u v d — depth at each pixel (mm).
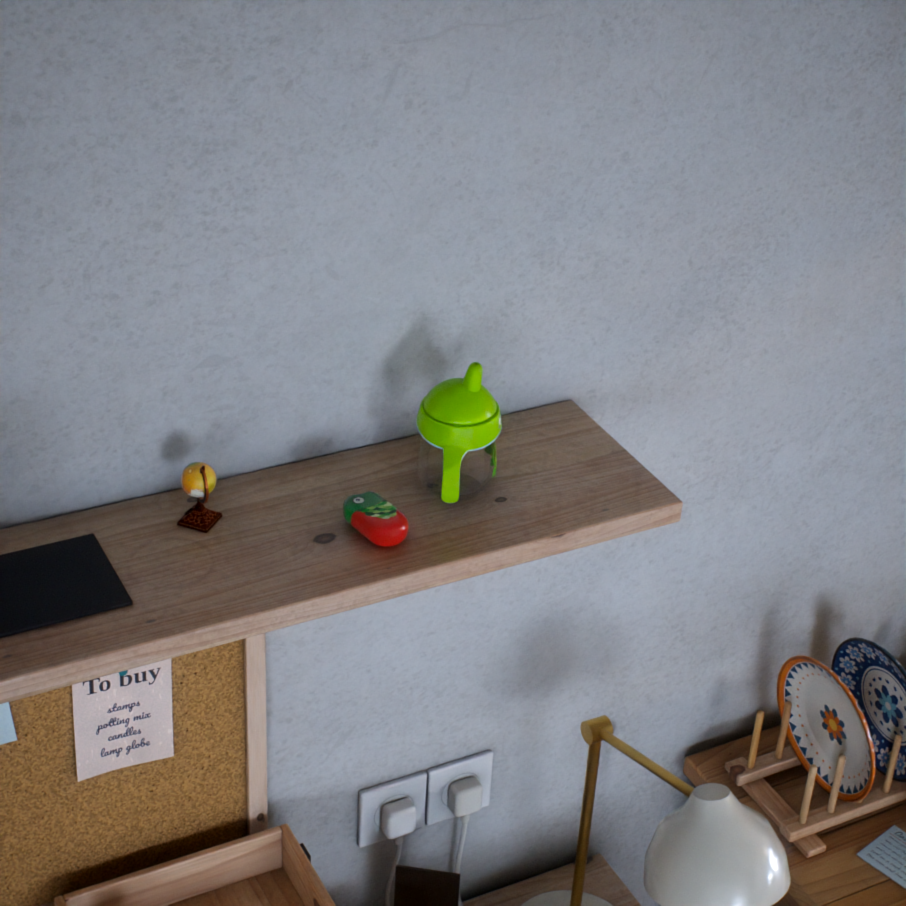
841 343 1941
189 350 1543
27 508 1546
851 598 2186
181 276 1501
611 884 2131
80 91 1375
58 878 1772
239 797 1836
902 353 1998
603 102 1620
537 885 2123
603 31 1580
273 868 1859
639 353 1803
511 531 1577
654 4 1592
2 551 1512
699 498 1958
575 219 1674
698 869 1633
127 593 1463
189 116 1430
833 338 1930
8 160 1375
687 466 1923
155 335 1519
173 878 1795
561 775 2090
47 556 1502
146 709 1711
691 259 1771
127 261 1470
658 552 1971
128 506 1581
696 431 1901
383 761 1930
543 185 1636
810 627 2176
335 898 2008
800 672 2079
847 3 1699
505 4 1518
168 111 1419
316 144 1499
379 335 1633
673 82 1647
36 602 1446
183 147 1441
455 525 1581
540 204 1645
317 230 1543
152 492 1601
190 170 1455
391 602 1814
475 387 1567
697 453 1920
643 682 2075
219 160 1463
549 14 1544
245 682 1754
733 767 2108
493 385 1731
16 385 1479
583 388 1790
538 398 1768
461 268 1639
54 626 1426
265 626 1465
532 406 1769
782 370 1917
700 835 1646
